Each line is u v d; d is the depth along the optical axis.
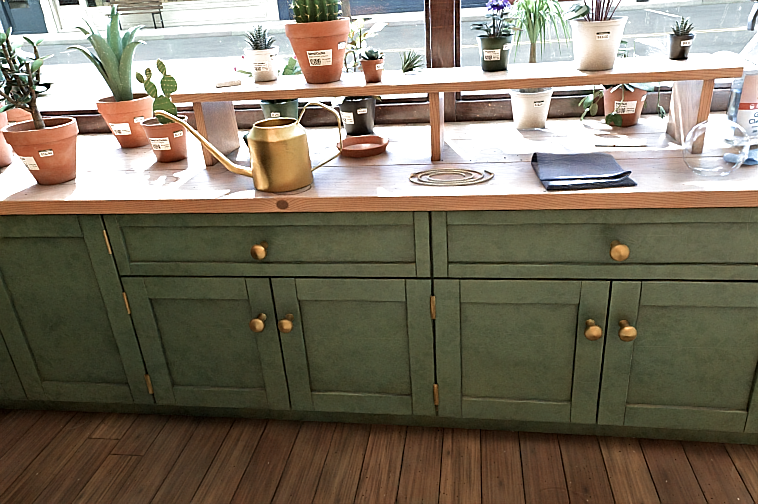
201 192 1.129
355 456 1.273
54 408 1.487
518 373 1.182
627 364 1.127
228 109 1.373
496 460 1.237
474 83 1.129
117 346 1.304
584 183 1.001
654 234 1.019
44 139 1.178
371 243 1.105
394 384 1.239
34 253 1.227
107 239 1.174
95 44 1.367
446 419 1.323
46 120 1.278
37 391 1.386
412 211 1.057
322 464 1.259
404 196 1.036
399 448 1.286
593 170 1.061
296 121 1.118
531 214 1.027
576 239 1.043
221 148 1.335
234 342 1.253
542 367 1.168
